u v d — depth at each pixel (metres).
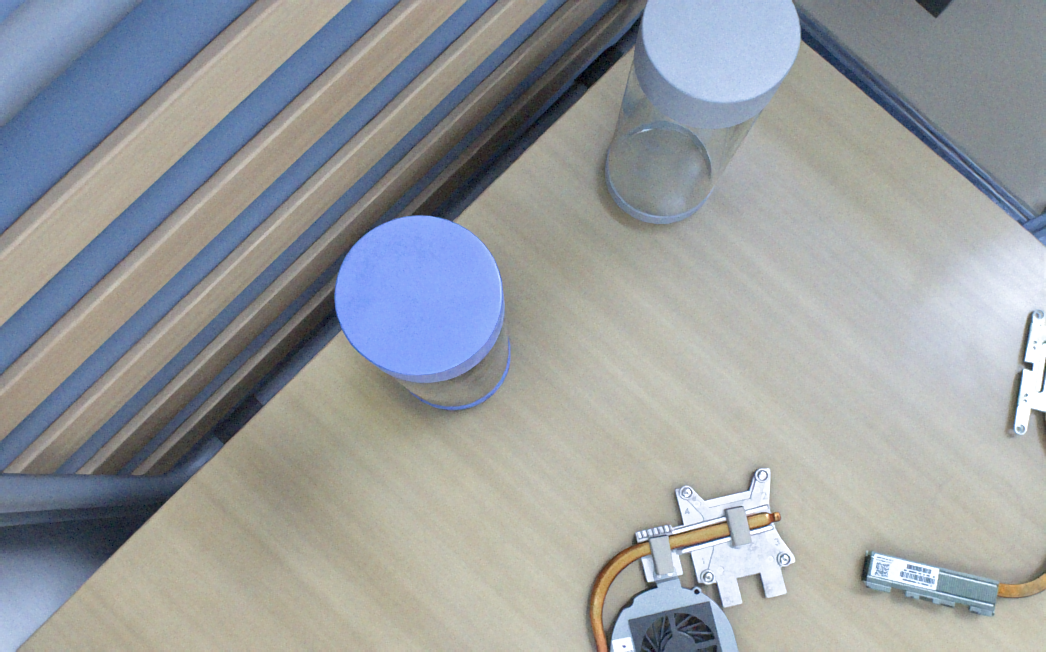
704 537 0.541
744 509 0.539
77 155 0.358
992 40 1.273
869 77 1.295
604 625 0.539
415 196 0.713
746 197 0.578
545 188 0.577
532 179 0.578
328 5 0.400
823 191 0.579
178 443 0.686
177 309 0.523
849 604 0.543
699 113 0.403
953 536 0.549
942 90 1.261
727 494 0.551
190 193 0.447
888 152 0.584
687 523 0.544
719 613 0.530
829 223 0.576
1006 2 1.281
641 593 0.533
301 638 0.536
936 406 0.560
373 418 0.555
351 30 0.449
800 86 0.589
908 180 0.581
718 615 0.530
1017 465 0.556
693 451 0.555
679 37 0.394
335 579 0.541
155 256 0.447
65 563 0.686
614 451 0.554
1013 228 0.577
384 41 0.464
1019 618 0.543
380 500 0.548
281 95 0.444
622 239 0.573
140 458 0.673
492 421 0.556
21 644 0.552
